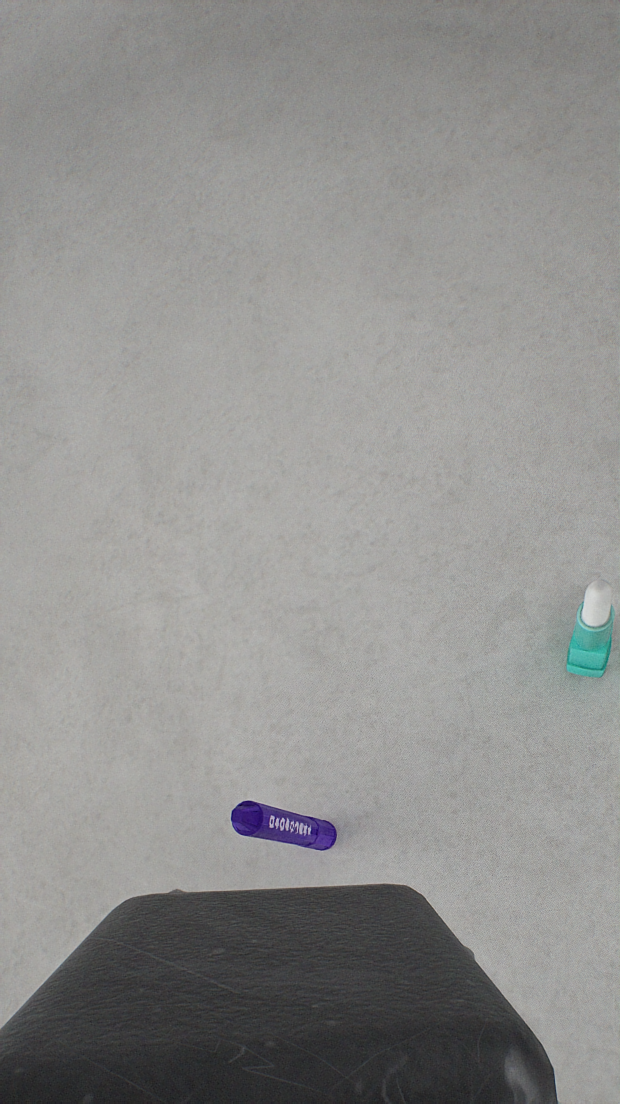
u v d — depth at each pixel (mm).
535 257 373
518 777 322
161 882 365
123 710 393
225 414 413
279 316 417
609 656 320
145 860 371
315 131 441
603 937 299
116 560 417
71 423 452
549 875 310
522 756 323
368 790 342
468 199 394
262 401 406
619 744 312
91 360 458
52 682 412
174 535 406
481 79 409
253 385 411
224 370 420
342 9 459
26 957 382
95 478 435
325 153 434
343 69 447
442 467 364
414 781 336
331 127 438
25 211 516
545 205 378
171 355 436
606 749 314
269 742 362
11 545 445
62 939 377
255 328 420
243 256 437
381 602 358
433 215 399
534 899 310
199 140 472
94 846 382
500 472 353
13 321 494
